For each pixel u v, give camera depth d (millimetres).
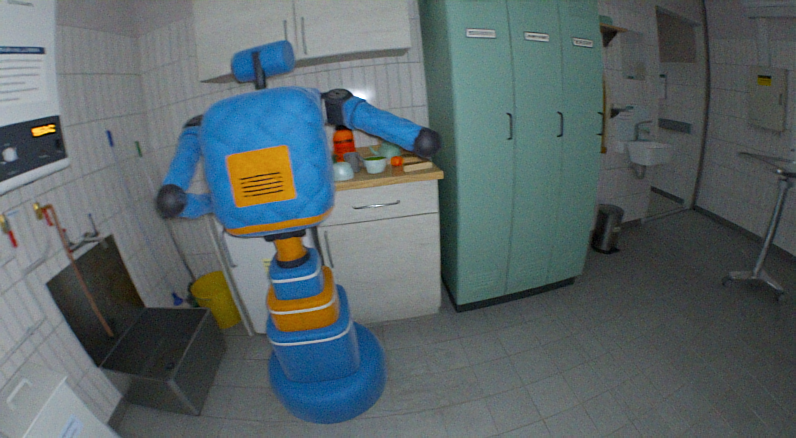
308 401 989
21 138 440
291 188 814
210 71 1239
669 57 2259
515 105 1240
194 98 1547
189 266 1914
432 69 1472
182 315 1363
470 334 1475
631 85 1802
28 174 479
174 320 1371
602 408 864
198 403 999
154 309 1335
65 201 856
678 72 2194
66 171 868
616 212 1840
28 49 406
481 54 1151
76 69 873
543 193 1403
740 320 896
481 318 1581
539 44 1152
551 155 1339
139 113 1459
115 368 941
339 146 1565
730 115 1636
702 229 1914
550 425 875
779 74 900
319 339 993
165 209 646
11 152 393
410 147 878
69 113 869
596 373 1044
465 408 1049
